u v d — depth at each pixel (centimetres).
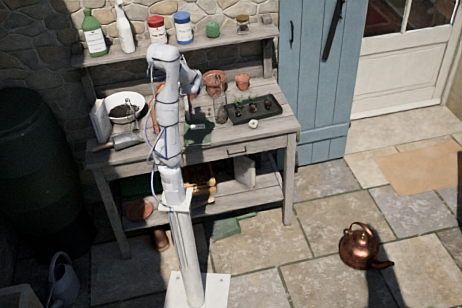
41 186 244.5
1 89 247.9
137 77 270.8
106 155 237.2
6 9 230.1
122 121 252.0
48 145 238.9
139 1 241.7
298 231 299.9
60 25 241.1
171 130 176.6
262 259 285.3
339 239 293.1
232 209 283.8
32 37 242.1
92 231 302.0
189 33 243.7
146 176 304.6
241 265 282.9
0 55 244.8
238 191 293.3
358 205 313.4
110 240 303.6
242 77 274.8
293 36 262.1
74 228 281.5
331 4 259.0
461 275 268.7
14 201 245.7
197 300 257.1
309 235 296.9
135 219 280.0
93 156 237.2
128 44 239.3
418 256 280.1
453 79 373.1
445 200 312.0
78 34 246.3
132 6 242.6
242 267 281.8
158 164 189.1
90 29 231.4
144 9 245.0
